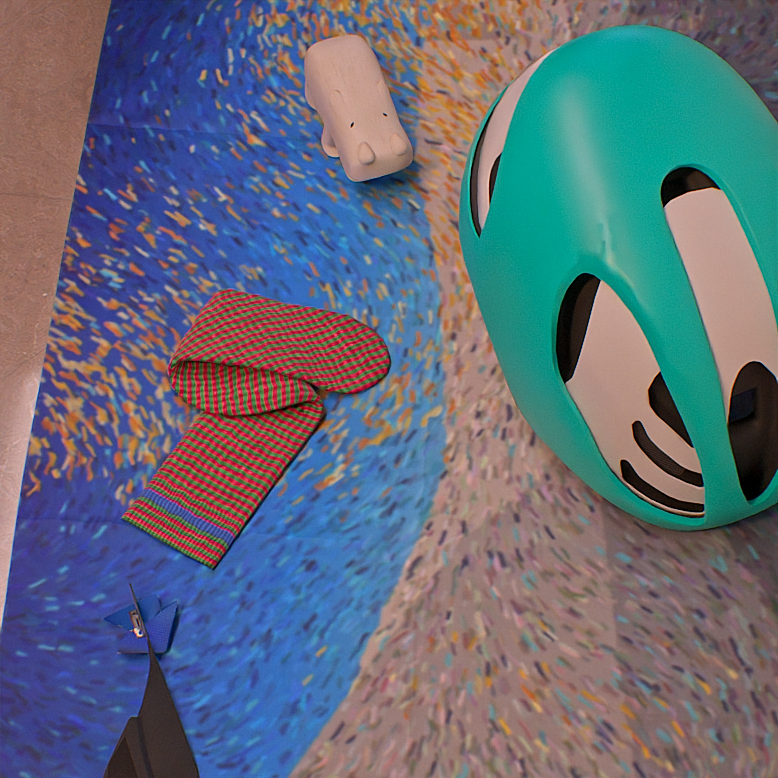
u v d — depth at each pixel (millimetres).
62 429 1323
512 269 1236
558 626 1262
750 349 1204
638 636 1260
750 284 1200
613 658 1252
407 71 1472
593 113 1215
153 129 1443
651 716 1234
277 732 1225
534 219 1217
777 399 1238
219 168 1427
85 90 1459
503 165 1237
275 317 1355
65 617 1259
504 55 1481
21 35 1482
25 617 1258
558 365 1242
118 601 1264
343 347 1352
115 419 1328
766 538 1294
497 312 1264
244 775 1211
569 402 1237
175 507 1292
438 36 1489
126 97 1456
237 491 1298
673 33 1259
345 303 1375
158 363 1349
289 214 1409
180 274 1384
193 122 1446
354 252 1395
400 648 1253
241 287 1379
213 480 1302
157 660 1246
